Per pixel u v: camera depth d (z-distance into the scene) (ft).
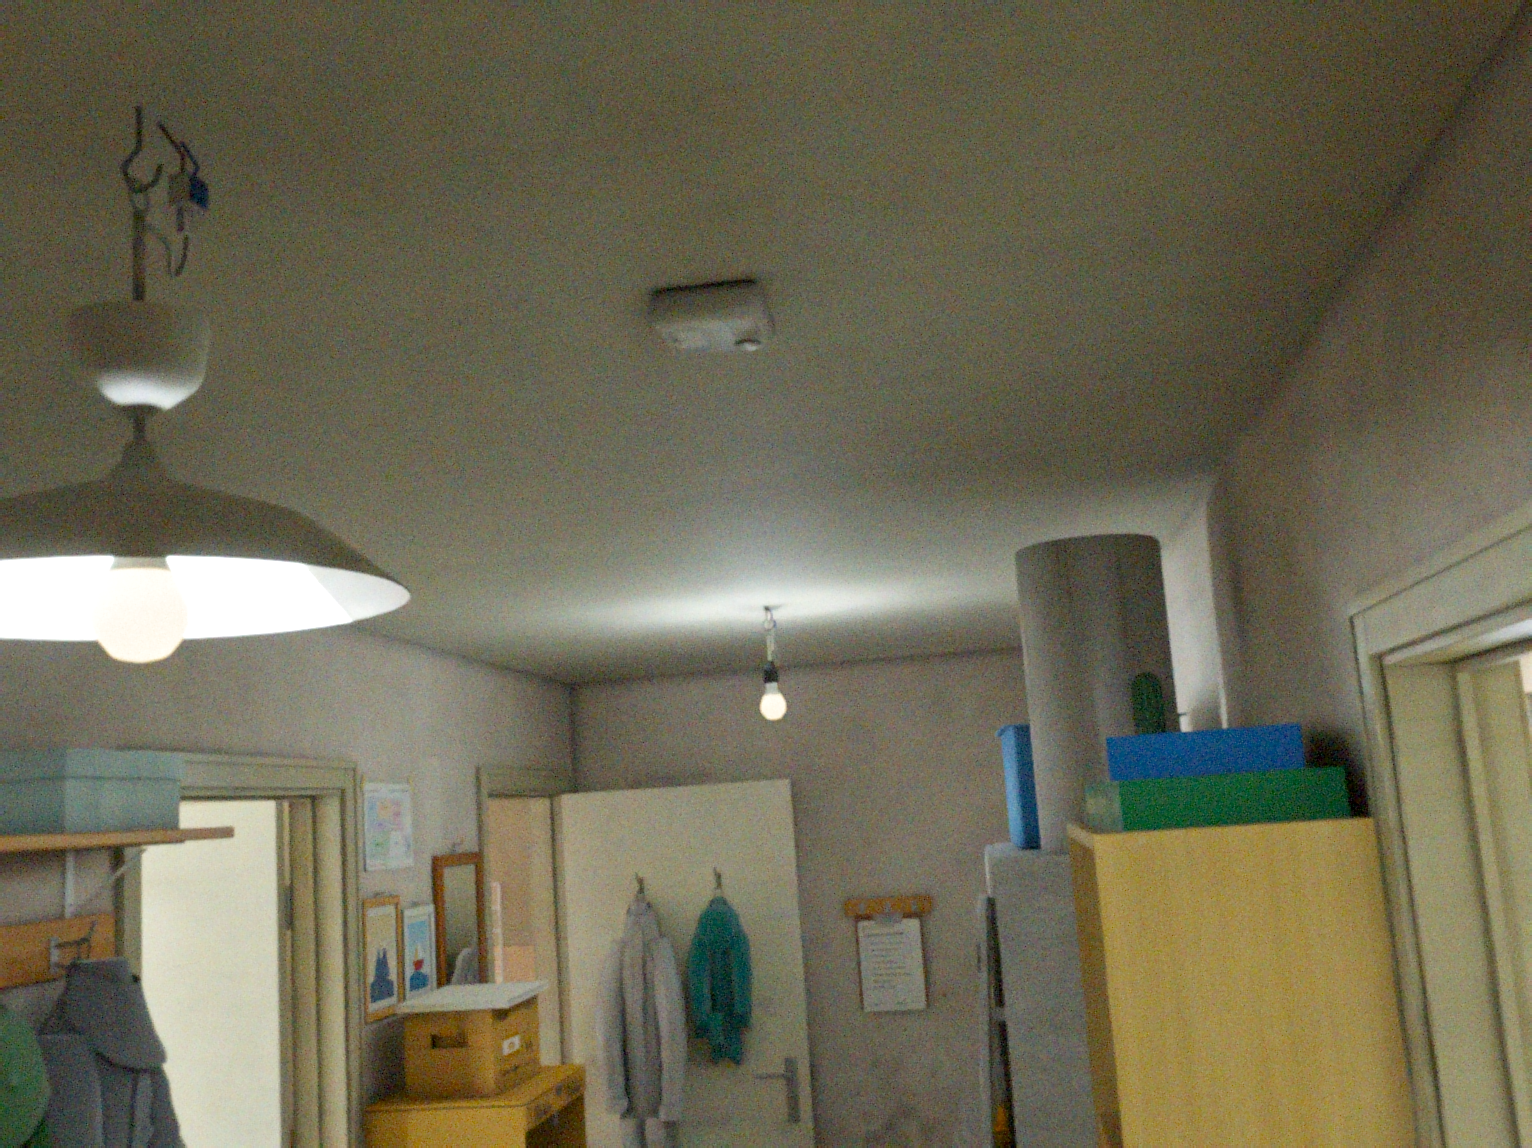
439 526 8.215
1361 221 4.564
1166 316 5.367
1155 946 5.131
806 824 17.224
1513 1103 4.685
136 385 3.184
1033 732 8.093
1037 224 4.416
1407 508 4.535
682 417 6.297
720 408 6.196
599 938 16.730
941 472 7.691
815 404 6.231
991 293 4.996
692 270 4.604
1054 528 9.553
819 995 16.927
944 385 6.073
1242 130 3.867
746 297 4.680
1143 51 3.416
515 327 5.021
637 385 5.788
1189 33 3.348
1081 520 9.332
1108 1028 7.109
